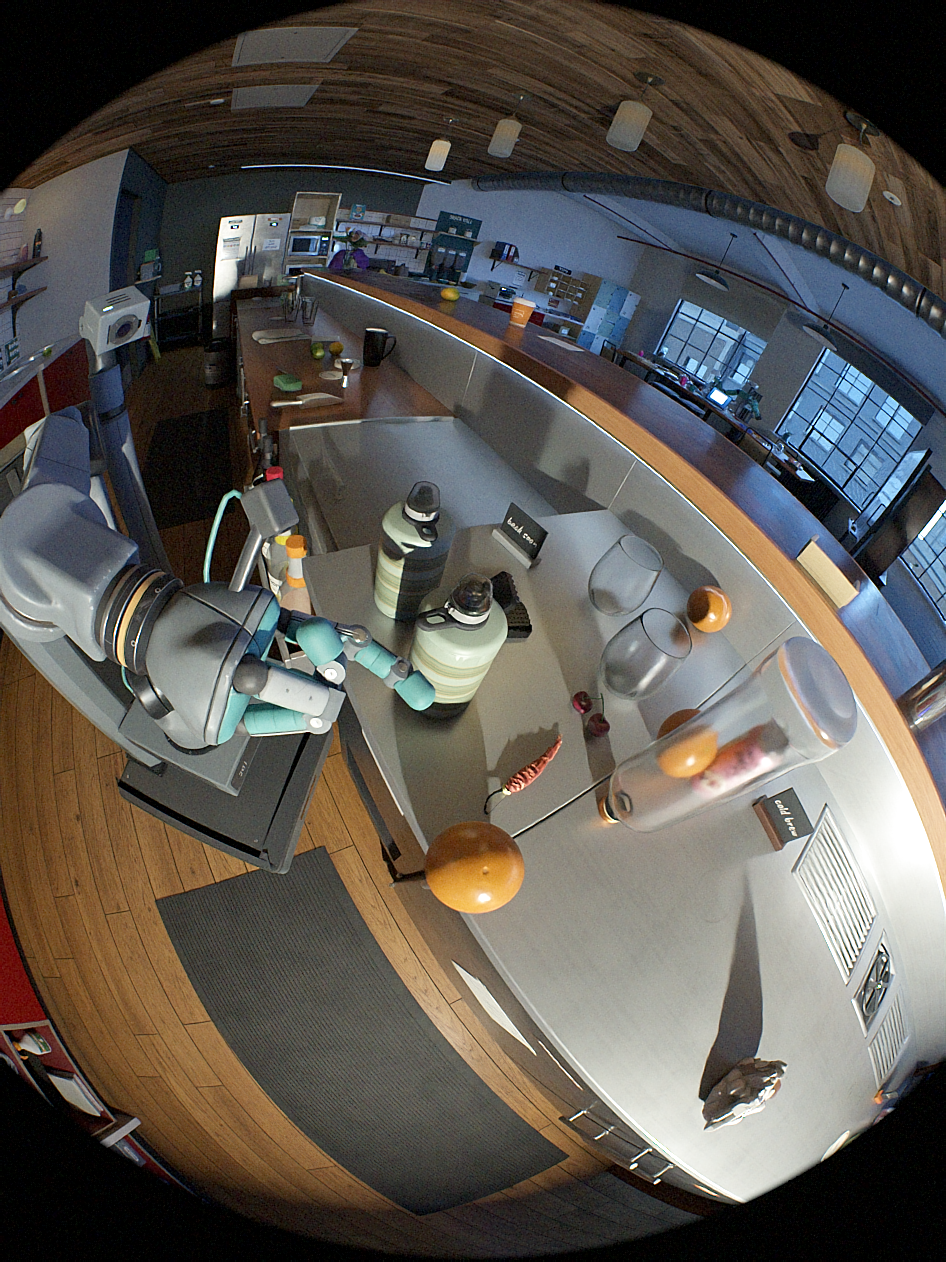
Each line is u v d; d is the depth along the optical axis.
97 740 0.910
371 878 0.977
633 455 0.659
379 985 0.764
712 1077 0.160
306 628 0.191
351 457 0.798
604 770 0.395
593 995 0.239
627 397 0.752
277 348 1.276
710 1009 0.226
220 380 2.536
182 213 1.875
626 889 0.314
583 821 0.353
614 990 0.244
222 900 0.787
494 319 1.104
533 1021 0.258
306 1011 0.651
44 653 0.363
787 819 0.360
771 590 0.507
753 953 0.271
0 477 0.208
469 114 0.912
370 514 0.690
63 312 1.091
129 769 0.723
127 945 0.563
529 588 0.539
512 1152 0.372
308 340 1.407
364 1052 0.603
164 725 0.539
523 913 0.285
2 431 0.736
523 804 0.352
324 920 0.850
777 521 0.553
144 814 0.848
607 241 4.706
